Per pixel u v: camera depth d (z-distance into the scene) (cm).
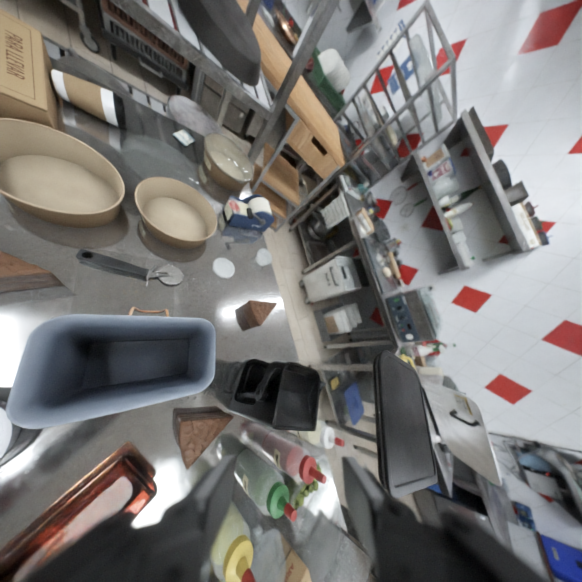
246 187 69.1
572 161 114.4
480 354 158.3
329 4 44.1
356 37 194.1
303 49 50.5
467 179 149.5
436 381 122.0
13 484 23.4
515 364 144.1
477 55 136.6
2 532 22.2
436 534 5.7
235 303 52.3
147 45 128.7
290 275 200.8
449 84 149.6
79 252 32.3
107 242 36.6
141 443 32.1
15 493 23.3
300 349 179.9
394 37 171.7
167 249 43.9
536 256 129.5
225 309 49.7
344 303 254.7
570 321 123.0
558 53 112.9
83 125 39.3
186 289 44.3
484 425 90.0
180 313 42.0
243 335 51.2
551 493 190.4
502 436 210.4
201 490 7.0
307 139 117.7
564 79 112.6
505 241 139.1
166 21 41.2
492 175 120.2
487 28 131.5
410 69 166.3
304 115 106.4
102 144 40.7
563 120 114.8
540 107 120.1
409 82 168.4
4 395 24.7
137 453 31.4
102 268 35.0
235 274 55.0
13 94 29.2
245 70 54.2
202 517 6.4
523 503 213.2
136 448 31.5
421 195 173.5
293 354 61.9
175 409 36.6
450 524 5.5
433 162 152.6
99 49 123.7
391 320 146.3
